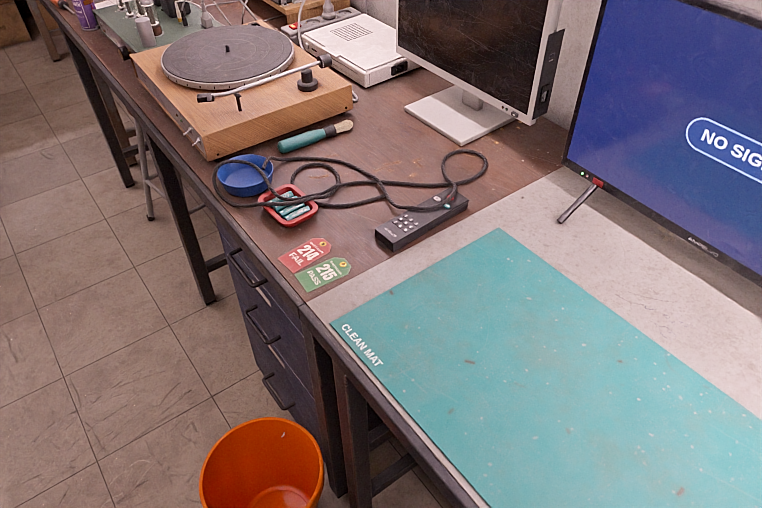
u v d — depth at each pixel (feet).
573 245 3.098
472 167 3.619
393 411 2.395
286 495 4.757
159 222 7.287
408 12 3.919
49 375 5.657
